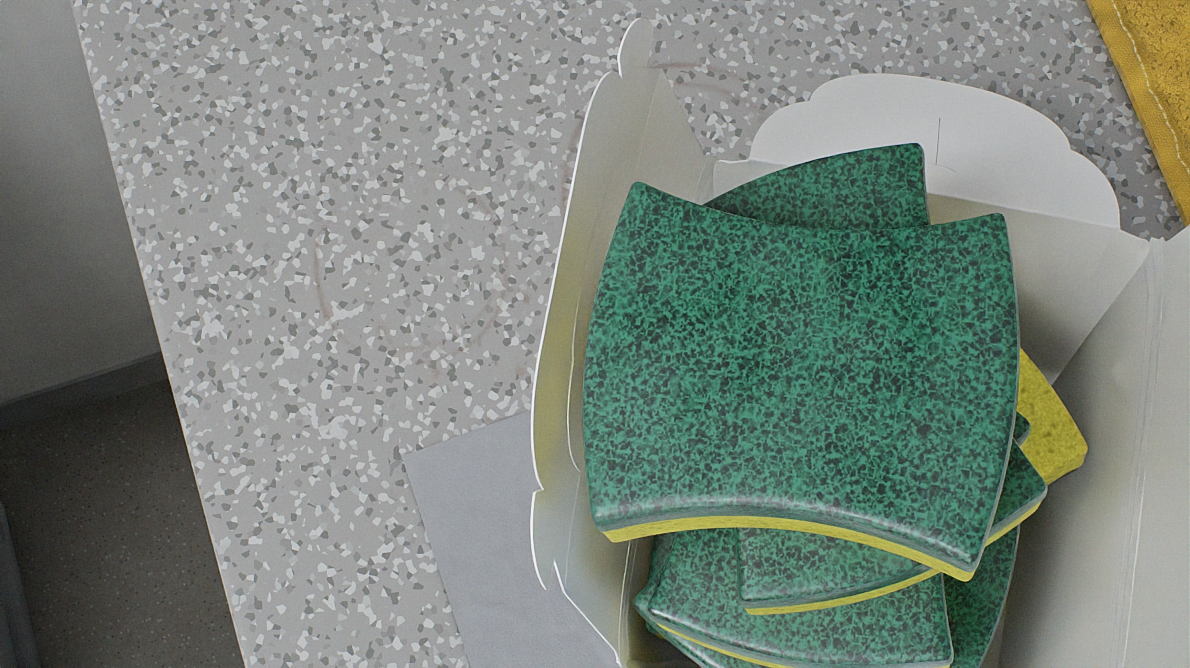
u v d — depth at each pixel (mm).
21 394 1566
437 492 658
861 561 469
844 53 709
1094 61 709
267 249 684
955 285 451
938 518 442
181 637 1557
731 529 501
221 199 689
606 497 451
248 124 698
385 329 676
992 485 442
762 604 474
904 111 608
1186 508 528
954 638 544
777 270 457
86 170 1308
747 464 449
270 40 708
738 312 456
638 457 452
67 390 1579
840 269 455
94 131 1270
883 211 485
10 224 1336
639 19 513
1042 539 627
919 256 454
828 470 447
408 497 658
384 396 668
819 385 451
